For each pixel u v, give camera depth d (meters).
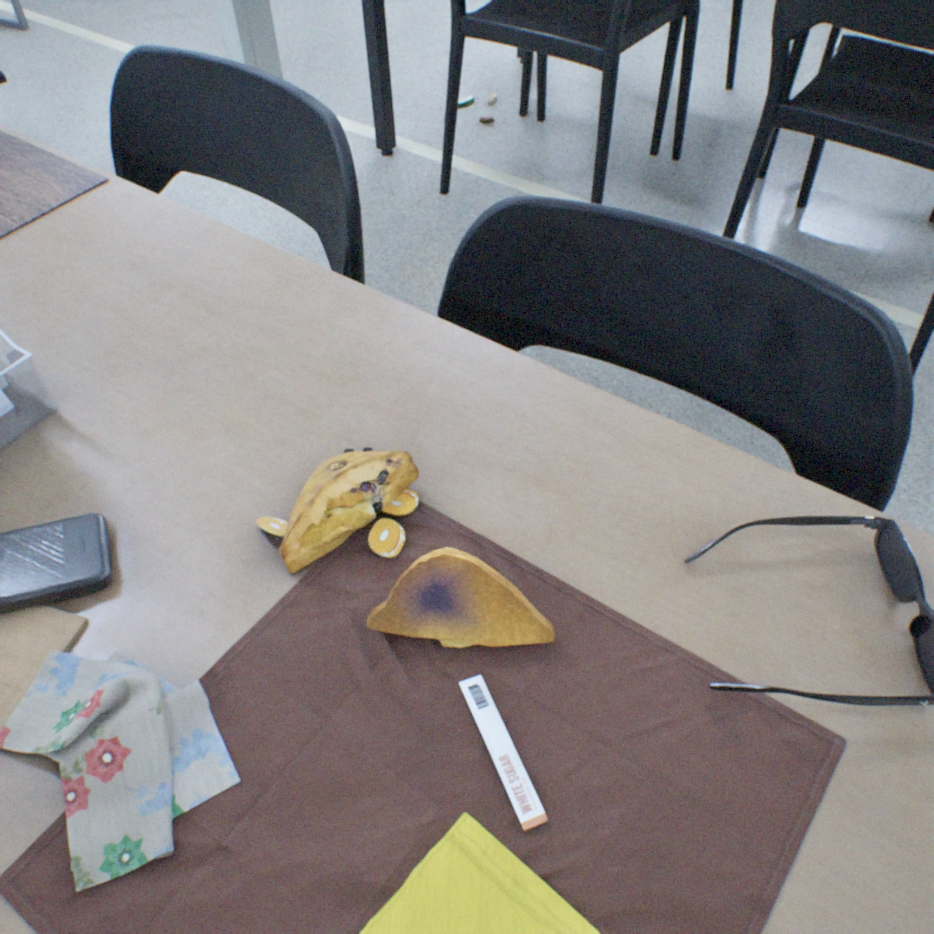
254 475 0.689
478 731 0.536
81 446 0.718
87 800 0.506
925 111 1.660
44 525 0.638
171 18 3.319
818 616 0.584
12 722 0.545
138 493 0.680
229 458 0.703
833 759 0.516
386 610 0.566
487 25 2.035
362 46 3.077
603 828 0.493
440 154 2.523
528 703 0.547
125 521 0.661
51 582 0.603
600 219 0.835
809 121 1.682
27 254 0.916
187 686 0.551
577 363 1.879
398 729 0.538
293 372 0.773
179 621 0.598
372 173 2.465
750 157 1.780
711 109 2.662
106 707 0.534
